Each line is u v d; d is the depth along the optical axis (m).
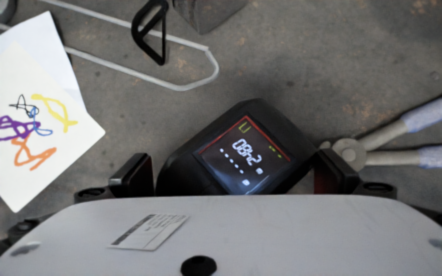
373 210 0.083
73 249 0.068
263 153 0.152
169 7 0.271
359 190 0.115
